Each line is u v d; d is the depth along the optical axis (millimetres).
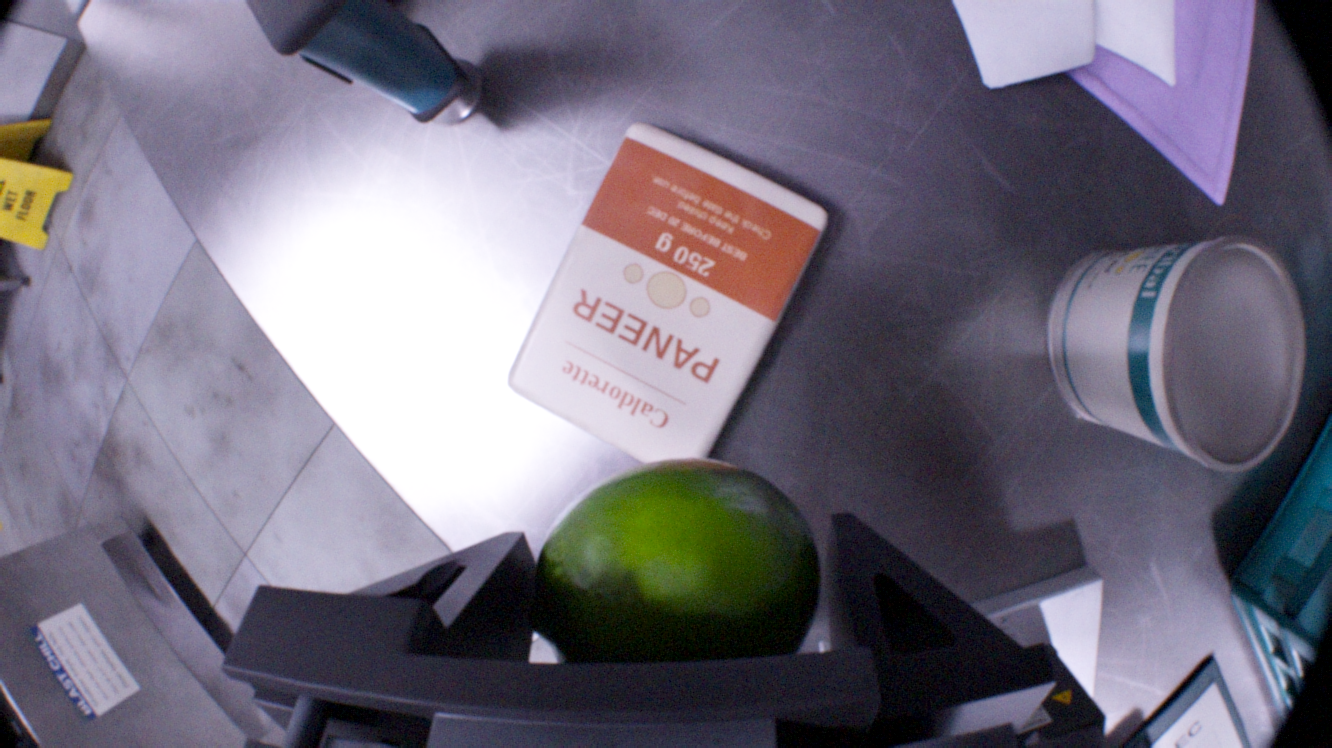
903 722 83
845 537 114
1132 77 232
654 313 254
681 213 248
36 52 1116
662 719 65
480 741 66
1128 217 243
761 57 262
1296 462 232
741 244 246
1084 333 219
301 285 305
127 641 1028
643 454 261
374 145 292
